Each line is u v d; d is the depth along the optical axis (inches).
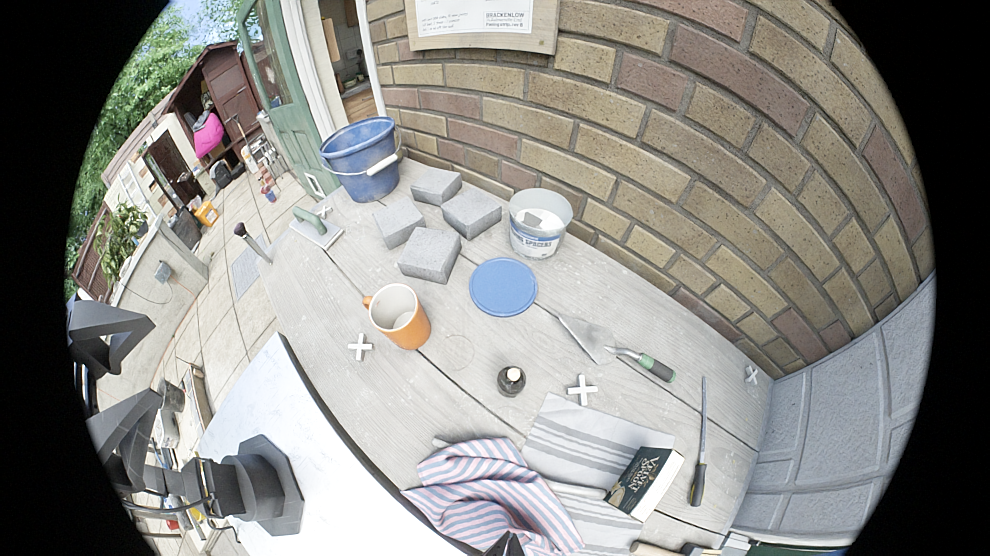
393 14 12.80
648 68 8.63
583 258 20.09
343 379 14.41
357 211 23.22
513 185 22.95
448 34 12.68
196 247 64.84
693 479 10.40
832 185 3.98
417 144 26.89
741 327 14.94
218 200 89.19
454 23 11.60
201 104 53.57
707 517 8.31
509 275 18.73
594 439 12.82
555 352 15.95
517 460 11.83
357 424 12.90
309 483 9.64
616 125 12.75
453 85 17.43
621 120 12.27
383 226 19.21
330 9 30.62
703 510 8.77
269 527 6.35
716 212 11.85
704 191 11.65
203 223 71.98
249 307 50.34
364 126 21.87
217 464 5.25
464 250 20.31
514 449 12.19
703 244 14.00
